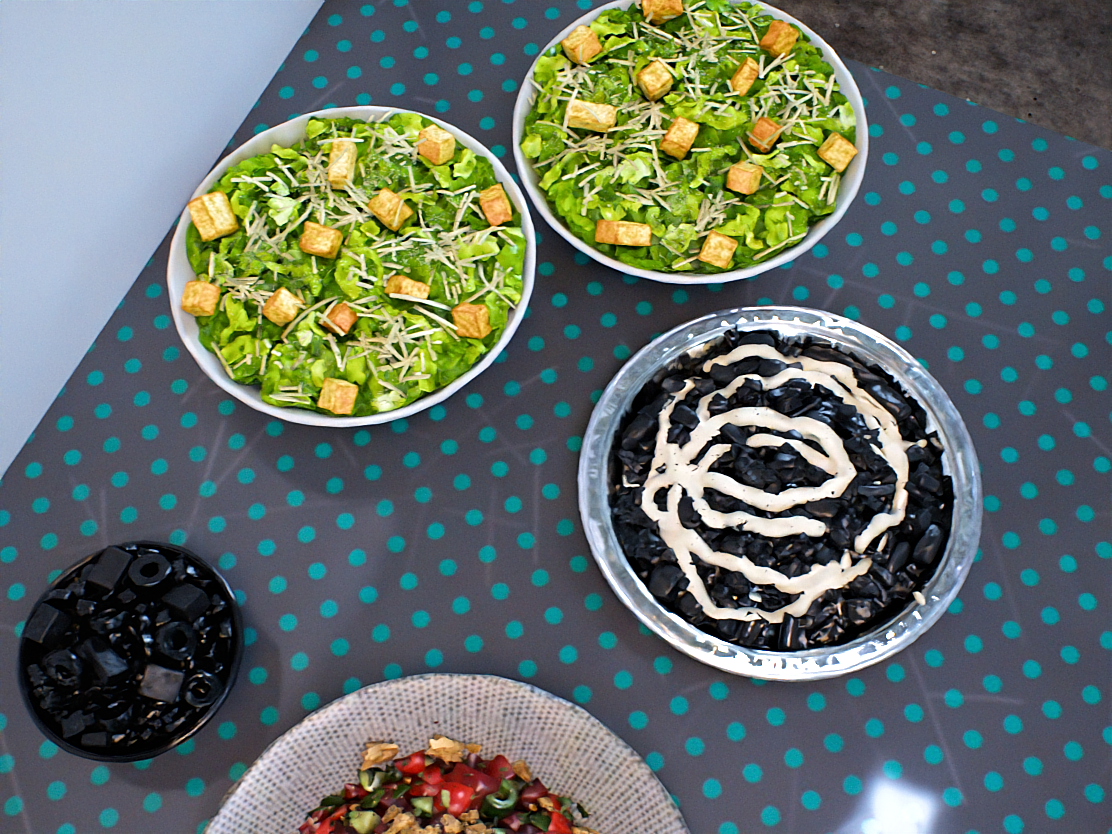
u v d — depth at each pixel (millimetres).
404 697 725
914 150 913
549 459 829
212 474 830
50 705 715
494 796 721
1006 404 838
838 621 760
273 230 822
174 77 833
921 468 779
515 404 844
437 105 936
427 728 732
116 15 754
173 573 738
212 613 744
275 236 813
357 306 782
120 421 845
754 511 775
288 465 831
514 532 811
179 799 753
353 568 804
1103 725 759
